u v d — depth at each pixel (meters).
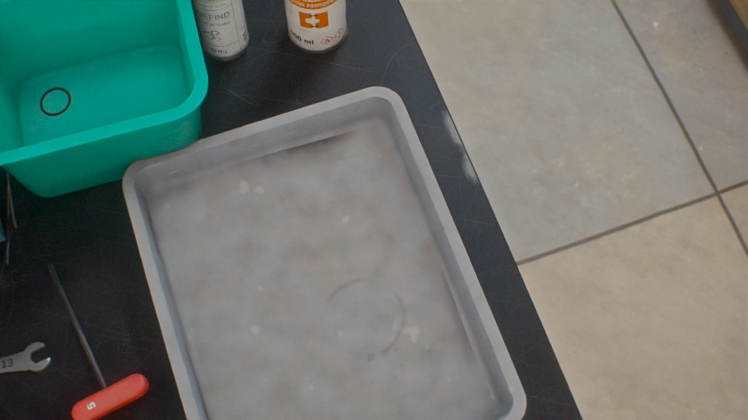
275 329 0.972
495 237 1.015
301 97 1.087
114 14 1.052
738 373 1.839
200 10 1.027
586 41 2.157
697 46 2.151
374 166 1.045
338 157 1.050
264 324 0.974
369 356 0.959
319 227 1.017
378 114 1.062
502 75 2.122
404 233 1.013
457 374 0.951
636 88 2.106
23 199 1.040
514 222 1.979
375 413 0.936
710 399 1.819
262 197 1.032
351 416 0.935
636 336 1.875
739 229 1.965
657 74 2.121
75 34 1.061
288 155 1.052
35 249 1.016
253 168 1.046
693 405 1.815
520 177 2.020
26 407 0.945
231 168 1.046
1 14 1.003
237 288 0.990
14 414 0.942
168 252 1.007
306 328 0.972
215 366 0.957
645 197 1.998
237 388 0.947
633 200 1.995
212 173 1.044
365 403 0.940
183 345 0.947
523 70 2.127
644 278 1.925
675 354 1.858
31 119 1.077
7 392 0.951
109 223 1.027
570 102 2.093
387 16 1.130
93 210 1.033
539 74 2.122
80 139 0.921
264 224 1.019
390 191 1.033
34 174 0.973
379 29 1.123
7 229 1.025
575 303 1.906
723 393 1.823
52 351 0.969
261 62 1.107
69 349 0.970
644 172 2.022
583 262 1.941
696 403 1.817
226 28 1.053
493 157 2.040
